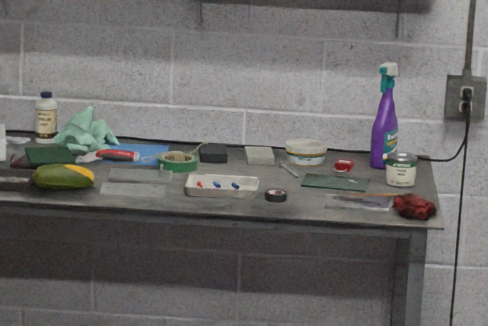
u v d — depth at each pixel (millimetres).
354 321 4074
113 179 3559
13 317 4135
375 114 3915
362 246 4014
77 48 3918
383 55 3871
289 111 3930
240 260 4050
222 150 3776
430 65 3870
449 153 3930
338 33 3863
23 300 4119
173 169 3644
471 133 3911
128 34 3899
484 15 3826
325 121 3928
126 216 3386
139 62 3917
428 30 3846
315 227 3364
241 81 3913
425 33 3848
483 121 3901
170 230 4037
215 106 3939
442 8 3828
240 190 3435
